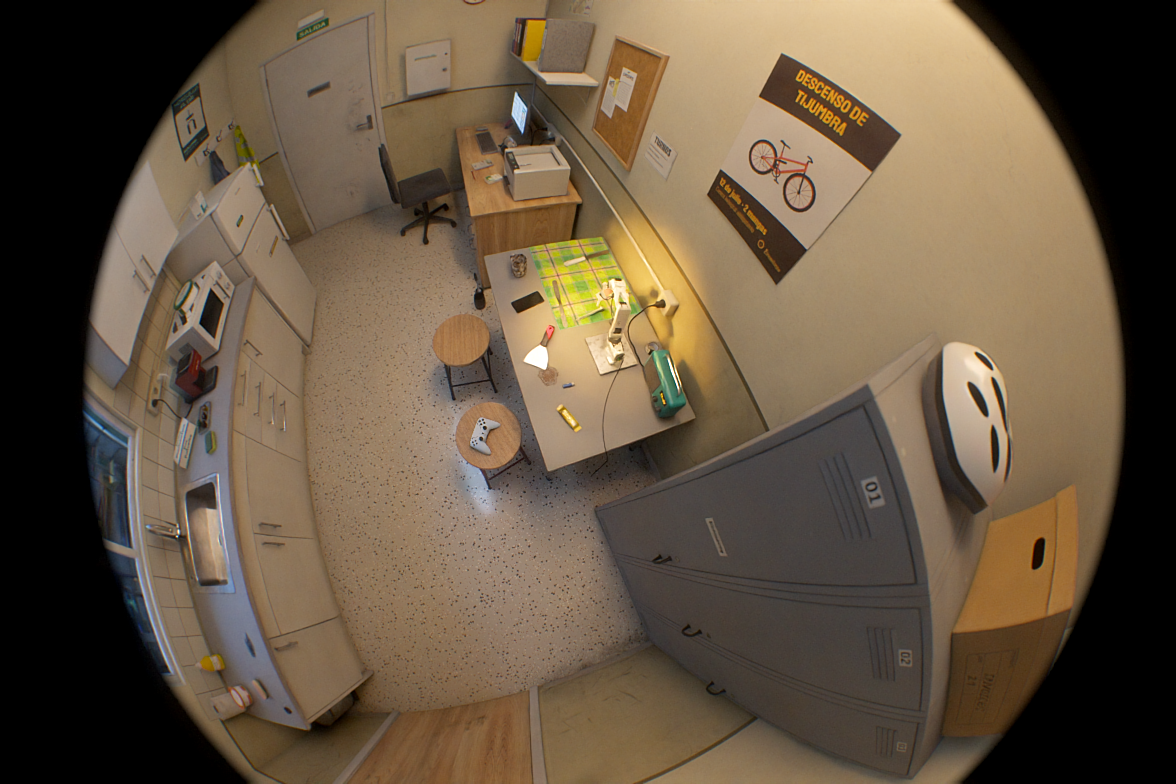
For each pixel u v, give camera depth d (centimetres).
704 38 61.5
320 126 132.9
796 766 34.6
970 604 19.7
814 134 53.1
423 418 189.2
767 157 69.8
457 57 147.2
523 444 197.9
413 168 229.9
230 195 63.9
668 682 112.0
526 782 56.6
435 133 208.0
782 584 50.1
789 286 82.0
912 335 50.8
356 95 130.3
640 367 150.0
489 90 191.0
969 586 22.9
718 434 135.1
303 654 70.8
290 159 137.4
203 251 63.2
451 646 140.4
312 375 177.9
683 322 137.0
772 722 55.2
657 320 156.0
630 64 96.8
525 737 88.9
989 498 20.7
